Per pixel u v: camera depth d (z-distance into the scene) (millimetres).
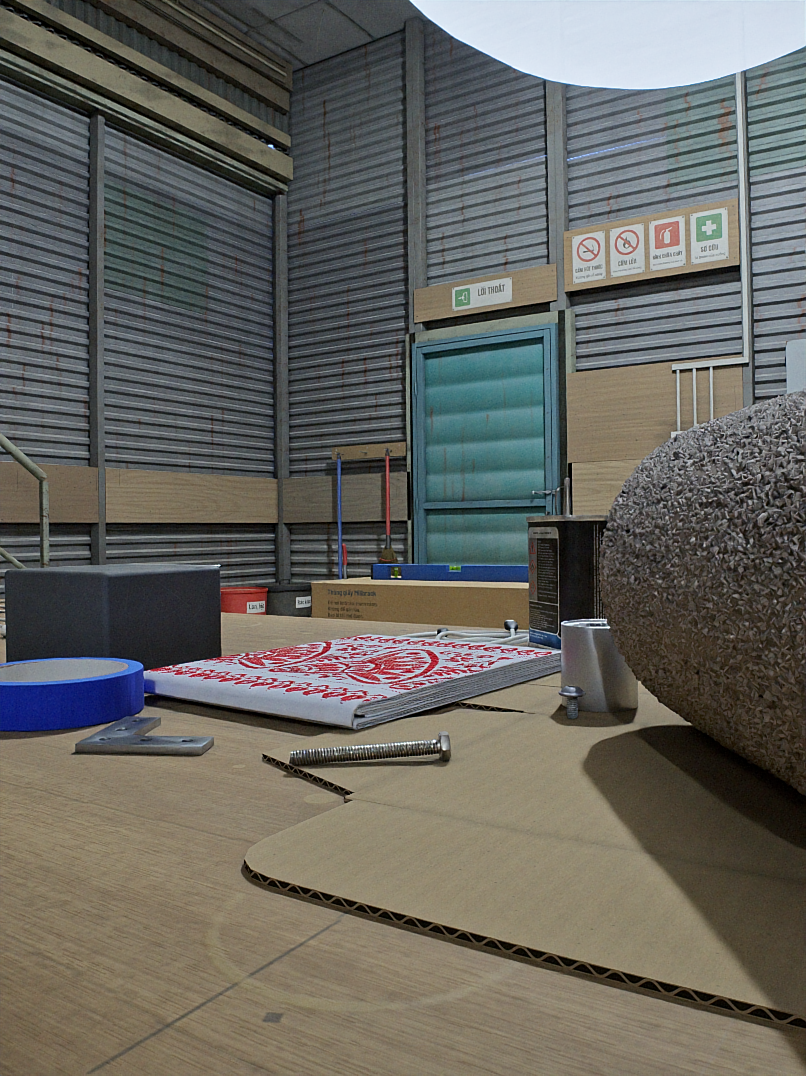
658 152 4870
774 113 4498
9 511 4522
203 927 216
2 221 4565
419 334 5643
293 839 272
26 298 4686
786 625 222
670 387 4762
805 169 4427
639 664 393
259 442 6309
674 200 4825
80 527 4988
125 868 255
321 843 268
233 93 5845
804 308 4454
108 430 5155
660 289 4876
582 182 5124
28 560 4712
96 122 4987
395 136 5827
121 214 5222
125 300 5278
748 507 253
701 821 282
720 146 4675
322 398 6183
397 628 891
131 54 4983
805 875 235
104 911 225
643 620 349
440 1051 163
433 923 213
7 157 4577
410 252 5671
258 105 6058
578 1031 168
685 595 300
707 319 4744
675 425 4751
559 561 665
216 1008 178
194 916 223
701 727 353
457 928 209
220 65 5615
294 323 6324
